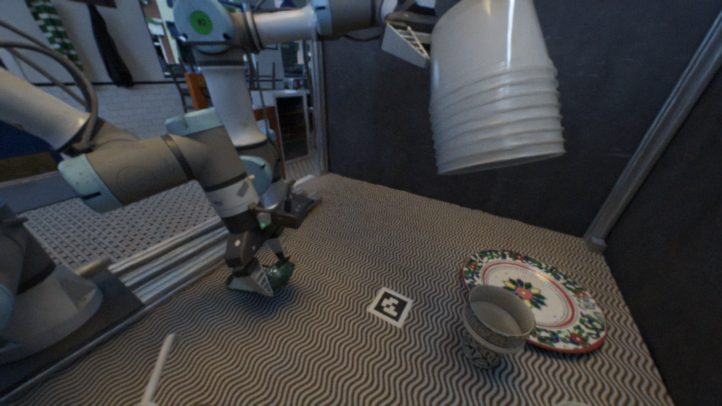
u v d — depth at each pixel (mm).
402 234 622
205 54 365
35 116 258
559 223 641
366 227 647
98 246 1605
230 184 320
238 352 354
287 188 323
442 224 668
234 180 323
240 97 413
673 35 425
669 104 442
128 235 1717
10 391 296
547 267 493
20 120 254
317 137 900
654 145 474
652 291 395
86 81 304
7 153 2401
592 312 400
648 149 476
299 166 3035
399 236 615
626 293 462
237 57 388
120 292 400
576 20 478
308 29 463
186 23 335
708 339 295
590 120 528
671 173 438
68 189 2321
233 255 330
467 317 318
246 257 334
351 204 758
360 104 795
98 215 1939
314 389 315
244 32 436
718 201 334
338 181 916
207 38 348
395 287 468
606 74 487
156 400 301
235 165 324
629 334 392
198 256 519
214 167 305
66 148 280
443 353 359
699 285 330
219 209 329
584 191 583
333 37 476
